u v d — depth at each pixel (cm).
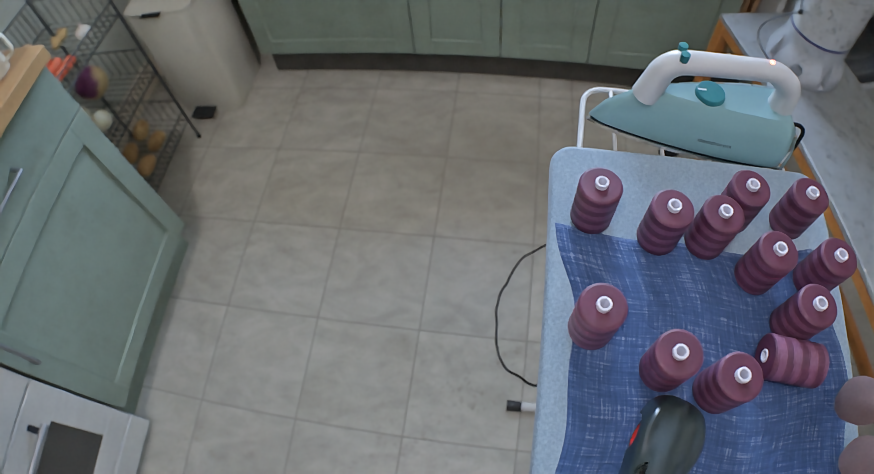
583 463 48.1
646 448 43.5
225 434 139.0
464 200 166.4
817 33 90.0
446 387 140.0
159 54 169.5
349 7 164.0
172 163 187.2
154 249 141.7
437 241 160.6
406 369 143.4
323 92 194.9
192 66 174.1
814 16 88.4
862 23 83.2
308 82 198.4
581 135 68.3
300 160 180.6
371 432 136.2
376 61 193.0
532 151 172.7
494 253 156.9
